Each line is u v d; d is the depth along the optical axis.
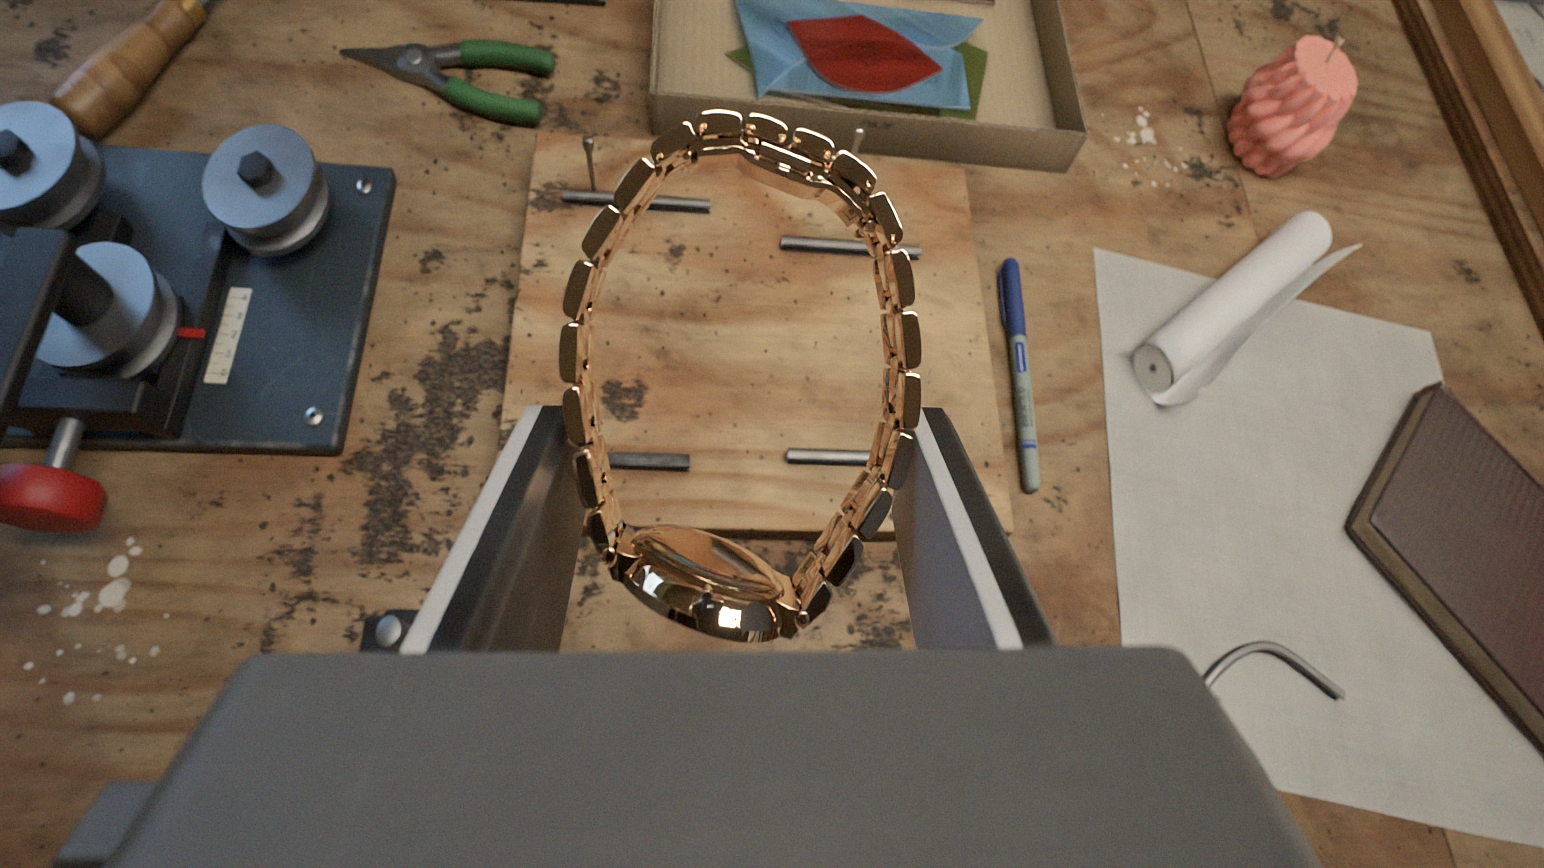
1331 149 0.593
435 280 0.441
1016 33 0.585
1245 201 0.559
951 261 0.476
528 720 0.057
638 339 0.425
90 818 0.063
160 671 0.348
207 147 0.451
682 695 0.059
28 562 0.357
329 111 0.473
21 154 0.376
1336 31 0.648
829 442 0.418
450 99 0.480
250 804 0.051
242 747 0.055
